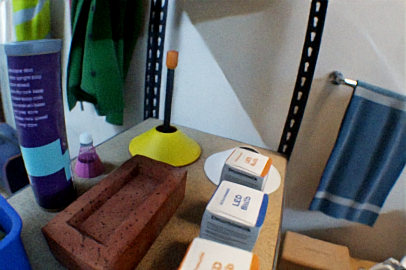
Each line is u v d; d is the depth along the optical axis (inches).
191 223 13.54
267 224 14.03
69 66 24.63
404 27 16.05
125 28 26.82
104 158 18.79
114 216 10.49
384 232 23.56
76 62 23.93
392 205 22.15
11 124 66.47
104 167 17.60
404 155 17.67
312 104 22.72
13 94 9.03
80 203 10.28
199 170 19.14
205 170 19.00
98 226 9.70
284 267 22.33
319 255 22.02
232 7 22.32
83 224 9.60
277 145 25.80
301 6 19.69
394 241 23.26
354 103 18.30
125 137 22.86
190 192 16.34
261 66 23.47
